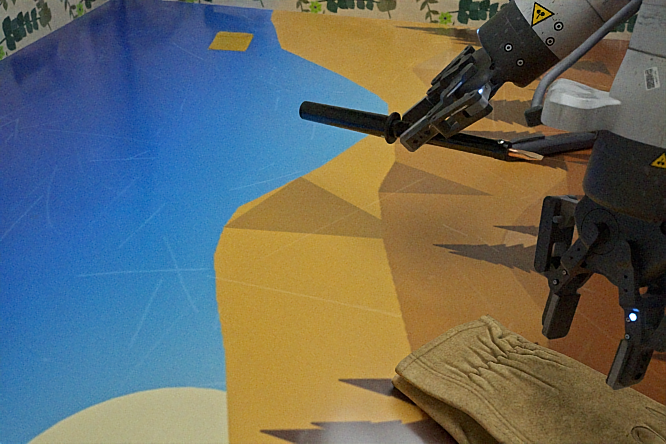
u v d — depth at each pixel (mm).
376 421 524
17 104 1017
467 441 495
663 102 371
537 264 491
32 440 494
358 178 864
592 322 638
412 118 719
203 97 1074
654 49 373
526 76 620
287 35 1380
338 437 509
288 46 1318
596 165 412
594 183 413
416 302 652
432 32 1446
